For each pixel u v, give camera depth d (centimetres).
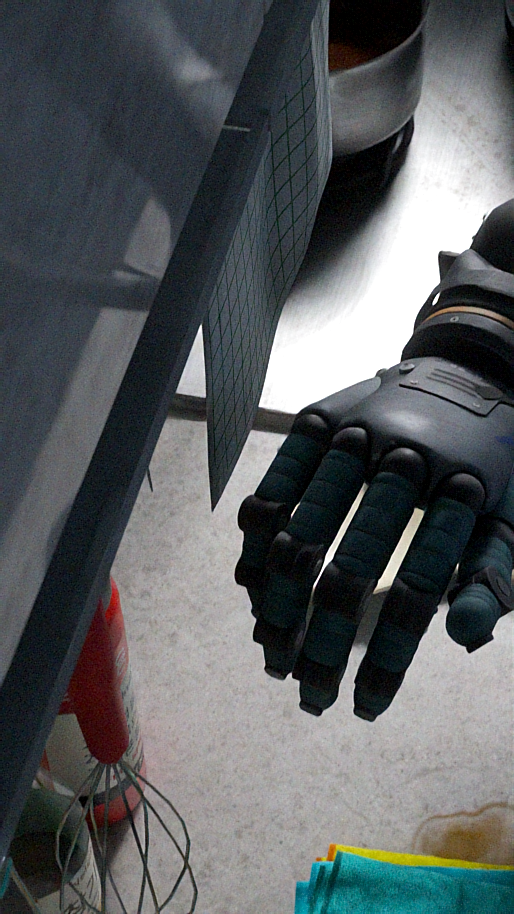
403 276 126.3
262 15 42.0
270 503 59.3
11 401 28.1
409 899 93.2
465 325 66.1
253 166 43.8
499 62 142.3
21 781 32.3
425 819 98.8
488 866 95.9
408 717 103.2
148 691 104.9
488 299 67.1
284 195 68.5
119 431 38.5
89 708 55.8
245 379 64.2
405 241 128.7
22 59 26.0
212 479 62.8
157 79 33.6
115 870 97.3
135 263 34.2
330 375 120.2
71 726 89.9
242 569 60.0
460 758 101.3
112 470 37.8
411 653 57.0
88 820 97.8
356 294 125.3
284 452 60.3
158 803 100.0
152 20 32.6
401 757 101.5
